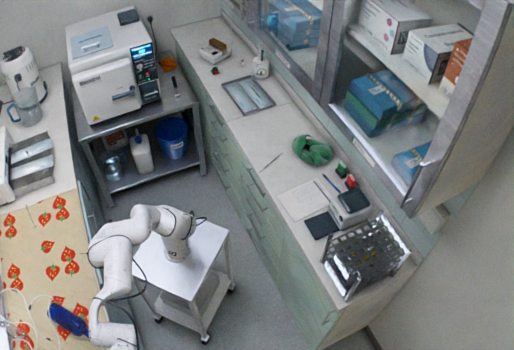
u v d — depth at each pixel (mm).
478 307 1147
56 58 2375
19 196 1685
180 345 2110
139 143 2583
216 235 1763
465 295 1209
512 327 984
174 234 1344
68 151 1867
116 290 1007
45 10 2087
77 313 1333
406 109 1048
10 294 1361
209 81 2193
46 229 1571
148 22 2492
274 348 2100
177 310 2034
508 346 1009
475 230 1096
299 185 1722
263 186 1743
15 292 1369
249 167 1952
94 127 2232
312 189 1704
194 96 2387
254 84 2161
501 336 1042
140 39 2025
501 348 1046
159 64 2598
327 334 1684
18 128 1992
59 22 2197
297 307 1963
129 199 2779
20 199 1674
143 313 2234
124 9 2285
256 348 2102
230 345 2115
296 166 1791
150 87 2239
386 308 1824
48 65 2381
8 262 1456
